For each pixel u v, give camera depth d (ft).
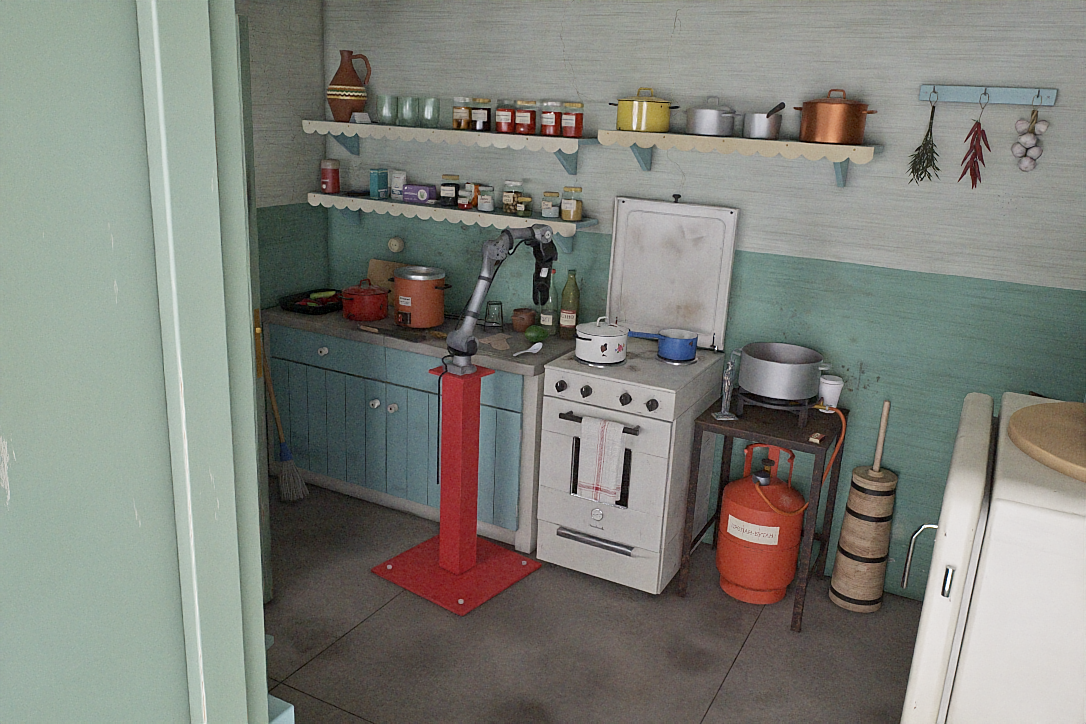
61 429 1.221
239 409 1.513
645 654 9.626
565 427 10.490
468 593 10.548
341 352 12.266
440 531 10.969
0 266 1.108
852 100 9.585
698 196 11.118
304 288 13.788
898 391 10.526
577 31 11.364
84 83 1.165
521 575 11.009
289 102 12.832
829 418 10.462
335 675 9.018
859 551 10.500
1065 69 9.035
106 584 1.332
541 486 10.844
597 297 12.094
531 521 11.509
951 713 4.783
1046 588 4.405
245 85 8.587
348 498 12.967
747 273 11.050
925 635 4.748
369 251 13.745
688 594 10.863
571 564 10.941
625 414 10.076
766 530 10.358
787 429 10.025
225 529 1.478
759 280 11.000
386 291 12.609
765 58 10.369
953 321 10.069
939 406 10.349
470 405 10.431
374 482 12.533
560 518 10.821
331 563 11.155
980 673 4.653
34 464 1.195
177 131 1.259
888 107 9.879
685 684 9.158
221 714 1.546
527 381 11.029
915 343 10.314
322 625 9.850
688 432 10.480
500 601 10.502
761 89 10.469
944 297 10.056
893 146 9.945
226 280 1.438
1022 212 9.504
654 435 9.965
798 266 10.738
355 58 12.618
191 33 1.252
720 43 10.568
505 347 11.522
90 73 1.170
